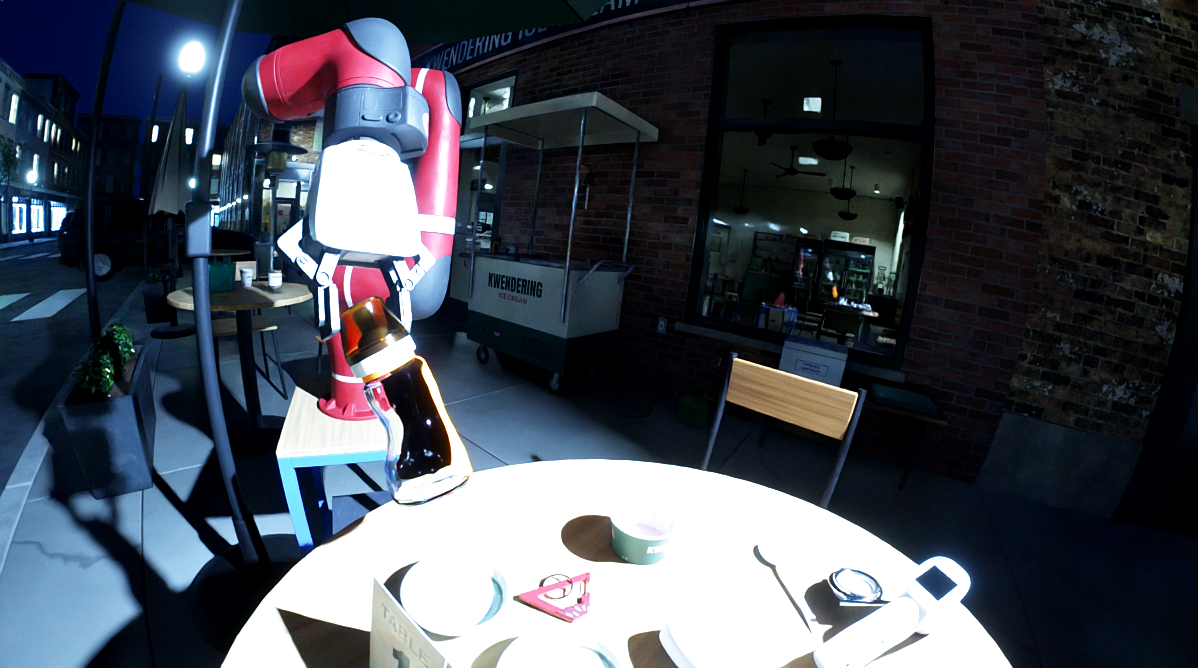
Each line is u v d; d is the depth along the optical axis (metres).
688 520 0.455
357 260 0.323
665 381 2.983
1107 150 1.109
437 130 0.675
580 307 2.598
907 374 1.993
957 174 1.700
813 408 0.863
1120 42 0.879
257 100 0.305
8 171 7.103
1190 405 0.848
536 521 0.427
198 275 0.616
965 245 1.728
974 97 1.552
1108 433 1.220
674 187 2.787
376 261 0.344
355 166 0.299
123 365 1.062
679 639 0.250
